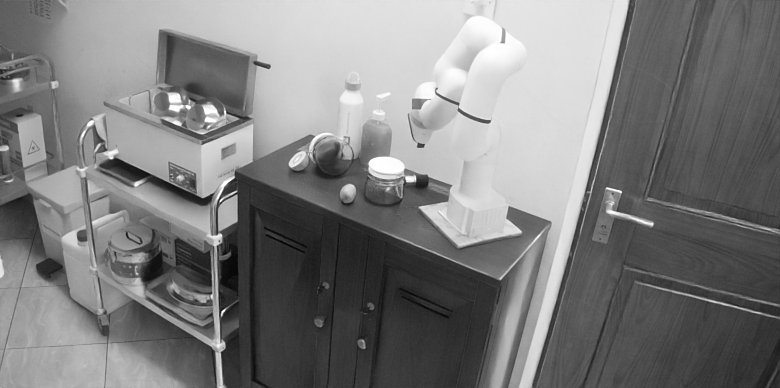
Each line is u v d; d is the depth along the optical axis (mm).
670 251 1773
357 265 1818
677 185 1700
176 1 2345
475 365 1722
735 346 1825
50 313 2692
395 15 1906
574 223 2001
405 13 1887
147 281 2447
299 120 2231
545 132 1791
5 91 2661
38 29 2876
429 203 1874
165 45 2385
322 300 1938
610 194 1760
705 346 1857
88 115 2876
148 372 2477
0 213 3305
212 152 2113
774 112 1542
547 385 2085
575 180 1814
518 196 1901
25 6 2876
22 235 3158
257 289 2090
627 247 1811
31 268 2940
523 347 2072
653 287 1838
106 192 2866
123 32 2559
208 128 2126
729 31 1505
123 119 2231
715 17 1503
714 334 1832
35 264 2970
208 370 2528
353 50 2023
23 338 2538
